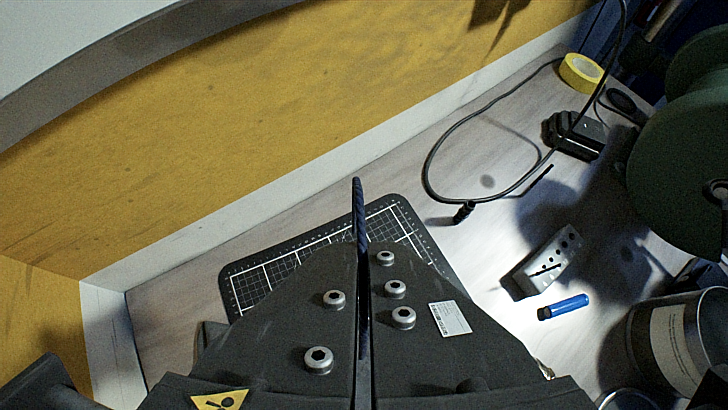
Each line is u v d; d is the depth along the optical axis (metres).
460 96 0.478
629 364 0.197
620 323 0.230
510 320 0.270
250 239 0.377
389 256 0.086
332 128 0.334
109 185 0.209
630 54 0.554
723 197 0.157
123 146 0.195
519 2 0.368
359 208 0.109
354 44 0.259
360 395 0.237
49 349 0.169
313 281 0.079
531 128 0.454
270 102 0.254
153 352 0.275
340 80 0.284
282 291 0.074
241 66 0.211
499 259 0.322
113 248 0.263
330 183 0.431
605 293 0.259
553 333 0.247
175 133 0.218
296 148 0.324
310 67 0.251
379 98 0.344
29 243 0.187
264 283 0.334
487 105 0.490
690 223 0.195
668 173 0.211
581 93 0.501
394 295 0.066
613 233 0.307
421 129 0.479
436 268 0.326
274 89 0.246
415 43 0.306
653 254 0.271
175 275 0.345
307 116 0.295
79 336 0.214
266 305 0.067
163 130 0.209
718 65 0.238
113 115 0.174
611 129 0.430
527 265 0.288
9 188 0.148
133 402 0.220
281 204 0.396
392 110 0.380
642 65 0.533
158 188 0.246
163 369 0.262
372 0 0.232
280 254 0.358
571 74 0.506
